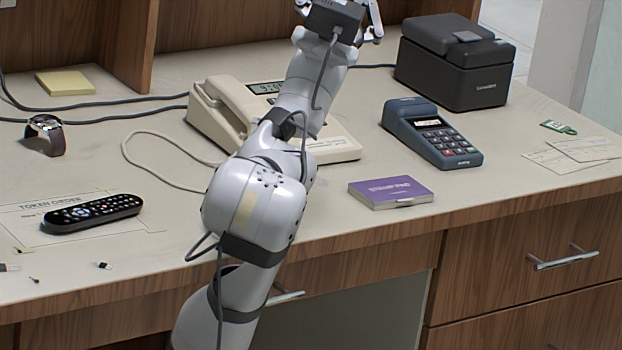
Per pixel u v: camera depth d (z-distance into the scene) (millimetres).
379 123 2999
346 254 2646
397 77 3180
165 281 2430
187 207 2609
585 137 3062
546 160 2949
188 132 2856
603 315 3095
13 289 2319
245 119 2761
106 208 2527
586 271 3015
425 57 3114
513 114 3120
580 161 2957
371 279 2701
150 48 2943
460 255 2802
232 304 2117
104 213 2512
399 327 2879
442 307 2827
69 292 2337
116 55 3010
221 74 3103
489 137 3010
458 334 2878
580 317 3057
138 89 2972
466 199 2768
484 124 3059
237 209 2033
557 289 2987
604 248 3019
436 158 2858
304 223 2614
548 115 3139
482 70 3073
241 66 3151
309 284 2624
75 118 2846
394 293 2876
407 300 2853
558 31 4861
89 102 2897
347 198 2712
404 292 2856
